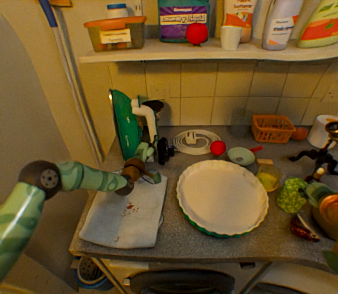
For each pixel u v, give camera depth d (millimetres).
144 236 491
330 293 769
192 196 599
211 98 846
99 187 407
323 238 482
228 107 870
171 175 684
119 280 803
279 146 789
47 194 297
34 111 807
